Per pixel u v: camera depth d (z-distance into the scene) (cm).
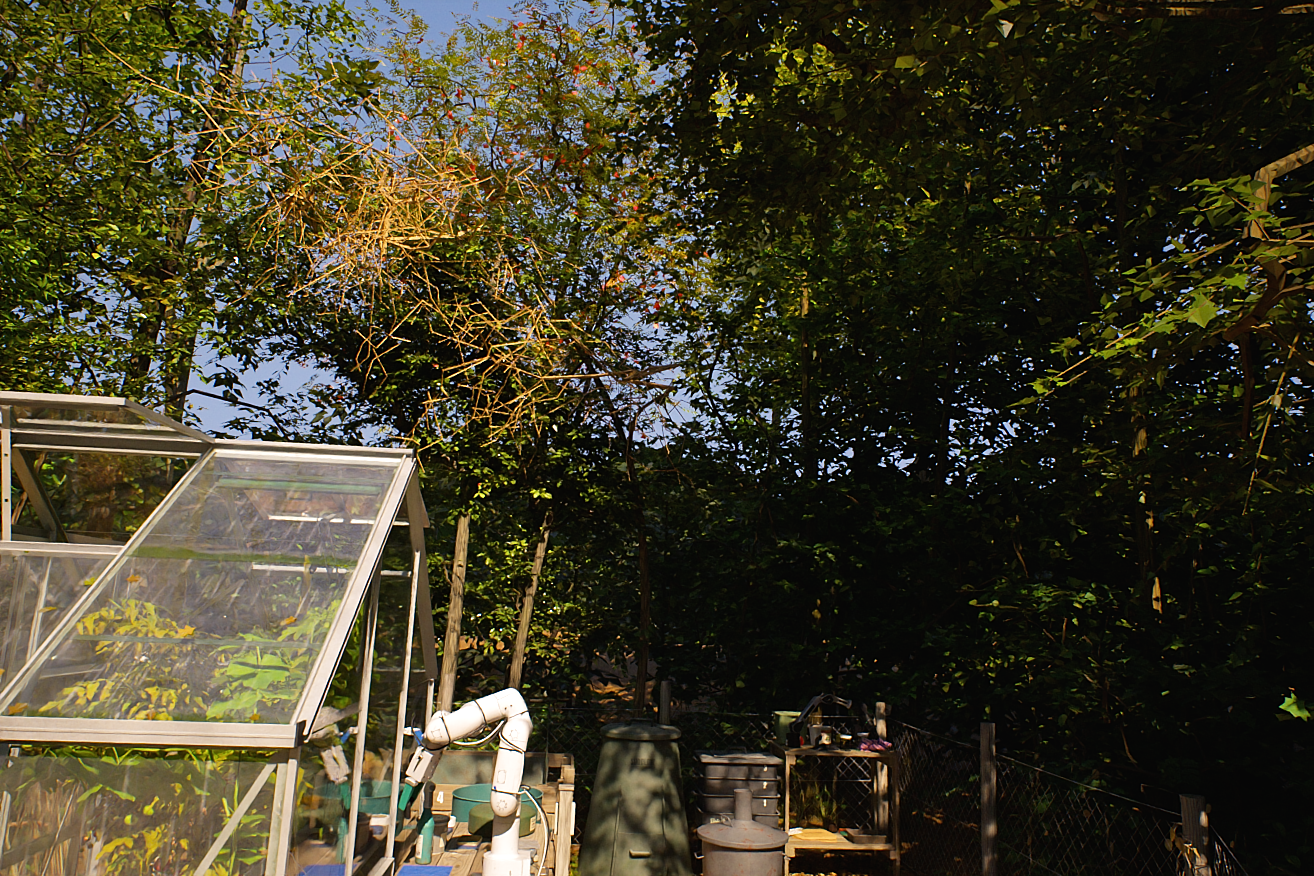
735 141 564.9
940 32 266.9
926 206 880.1
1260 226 249.9
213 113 781.6
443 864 291.0
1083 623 549.7
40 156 513.5
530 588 696.8
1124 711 464.2
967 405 756.9
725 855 433.5
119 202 717.7
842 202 640.3
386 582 724.1
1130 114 448.0
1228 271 233.0
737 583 751.8
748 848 429.2
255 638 235.6
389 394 634.6
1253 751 563.9
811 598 737.8
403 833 373.4
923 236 592.3
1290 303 268.4
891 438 712.3
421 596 338.7
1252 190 226.2
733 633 701.8
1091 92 543.3
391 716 687.0
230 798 202.9
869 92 437.4
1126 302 283.1
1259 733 501.3
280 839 184.6
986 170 465.2
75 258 741.4
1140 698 473.2
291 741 185.3
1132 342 268.3
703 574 726.6
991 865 480.7
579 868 557.0
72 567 323.6
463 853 305.0
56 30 641.1
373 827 301.4
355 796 246.4
